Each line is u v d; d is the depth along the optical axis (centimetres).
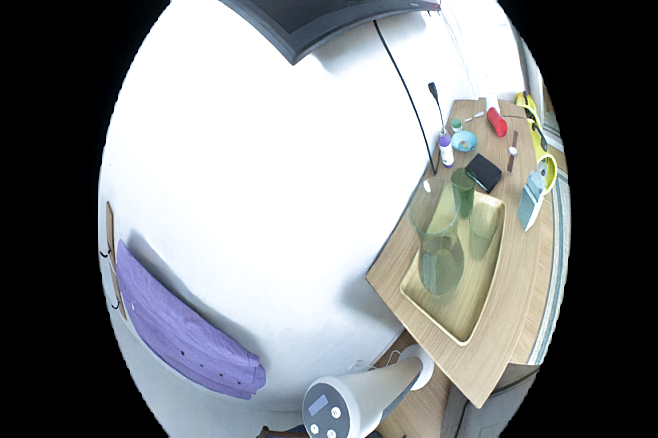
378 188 36.7
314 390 17.9
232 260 25.2
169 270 16.6
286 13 6.4
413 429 30.8
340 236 35.5
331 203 32.1
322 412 14.1
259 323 32.0
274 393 46.5
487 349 8.6
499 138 19.1
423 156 42.3
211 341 19.5
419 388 48.8
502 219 15.0
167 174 13.3
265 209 26.2
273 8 5.5
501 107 17.7
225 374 24.9
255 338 32.7
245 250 26.2
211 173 19.3
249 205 24.5
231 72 15.1
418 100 35.2
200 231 20.3
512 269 10.1
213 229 21.8
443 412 26.3
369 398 15.7
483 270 16.4
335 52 22.1
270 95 20.4
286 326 36.2
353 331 51.6
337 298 41.3
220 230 22.7
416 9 10.2
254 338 32.5
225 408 30.2
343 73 24.5
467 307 16.3
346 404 13.6
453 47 38.1
